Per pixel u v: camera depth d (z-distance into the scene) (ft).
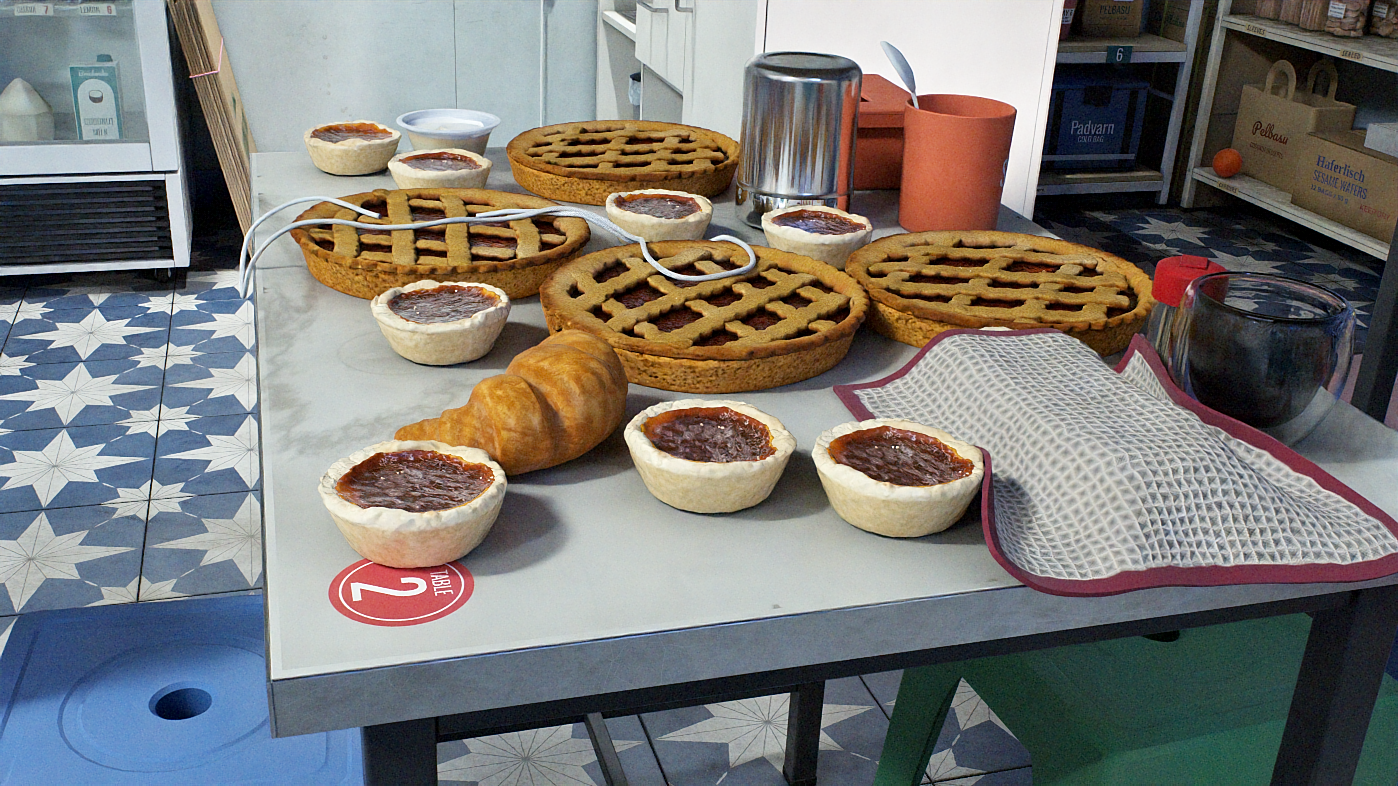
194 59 9.682
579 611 1.857
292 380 2.515
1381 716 3.421
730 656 1.869
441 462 2.052
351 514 1.872
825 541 2.059
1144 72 13.643
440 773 5.248
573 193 3.621
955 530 2.107
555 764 5.325
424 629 1.803
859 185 3.867
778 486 2.215
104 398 8.187
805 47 8.162
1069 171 12.871
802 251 3.153
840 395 2.538
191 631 3.453
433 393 2.489
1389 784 3.514
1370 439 2.482
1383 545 2.120
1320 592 2.144
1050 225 12.390
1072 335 2.707
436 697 1.763
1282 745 2.568
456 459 2.054
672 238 3.237
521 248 3.012
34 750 3.014
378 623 1.808
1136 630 2.248
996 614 1.974
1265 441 2.304
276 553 1.960
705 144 3.934
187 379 8.490
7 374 8.443
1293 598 2.321
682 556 2.001
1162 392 2.475
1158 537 2.029
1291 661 3.541
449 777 5.230
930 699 3.908
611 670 1.823
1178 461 2.112
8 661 3.299
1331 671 2.430
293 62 11.513
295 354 2.626
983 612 1.966
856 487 2.025
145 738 3.071
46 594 6.250
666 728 5.557
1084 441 2.155
